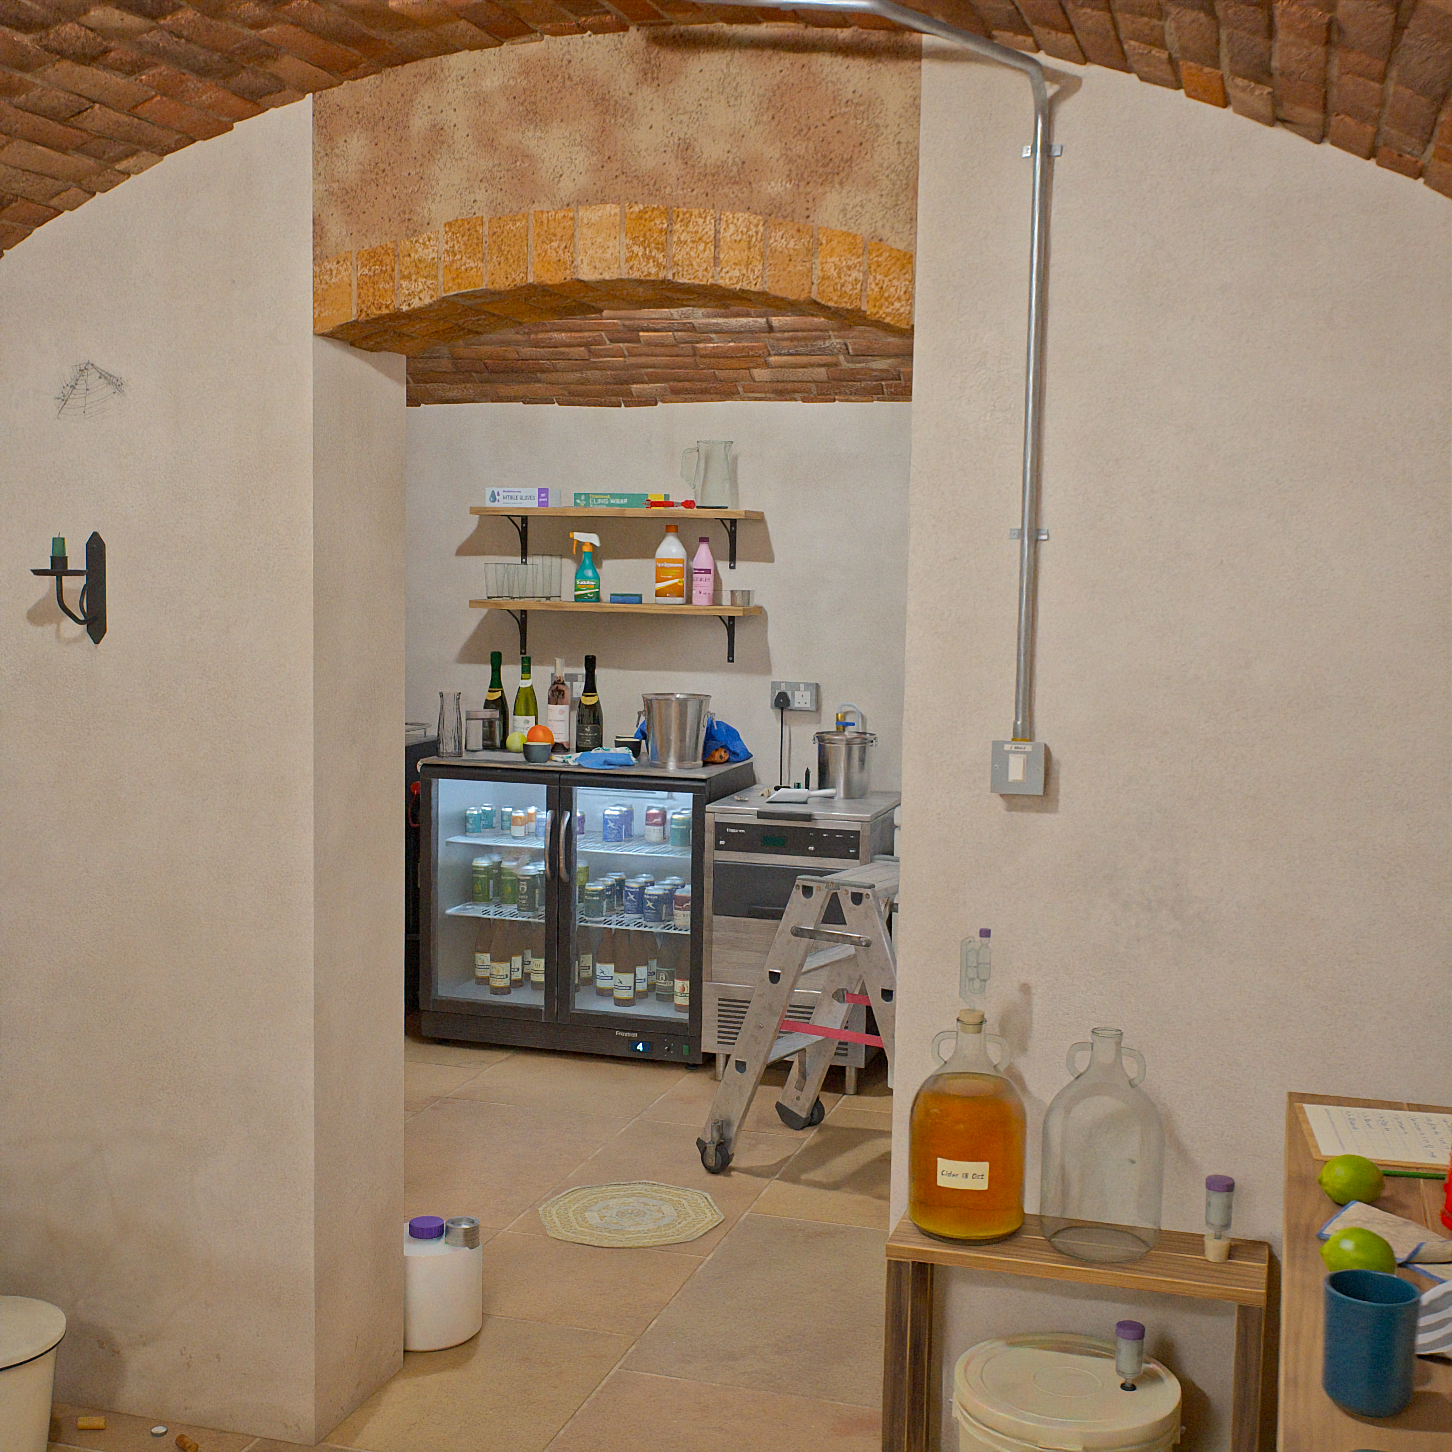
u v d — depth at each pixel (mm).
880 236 2804
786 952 4616
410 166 3013
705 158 2871
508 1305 3891
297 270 3086
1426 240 2587
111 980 3306
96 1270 3367
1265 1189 2758
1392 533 2631
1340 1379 1573
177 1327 3327
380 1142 3455
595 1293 3961
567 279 2948
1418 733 2644
